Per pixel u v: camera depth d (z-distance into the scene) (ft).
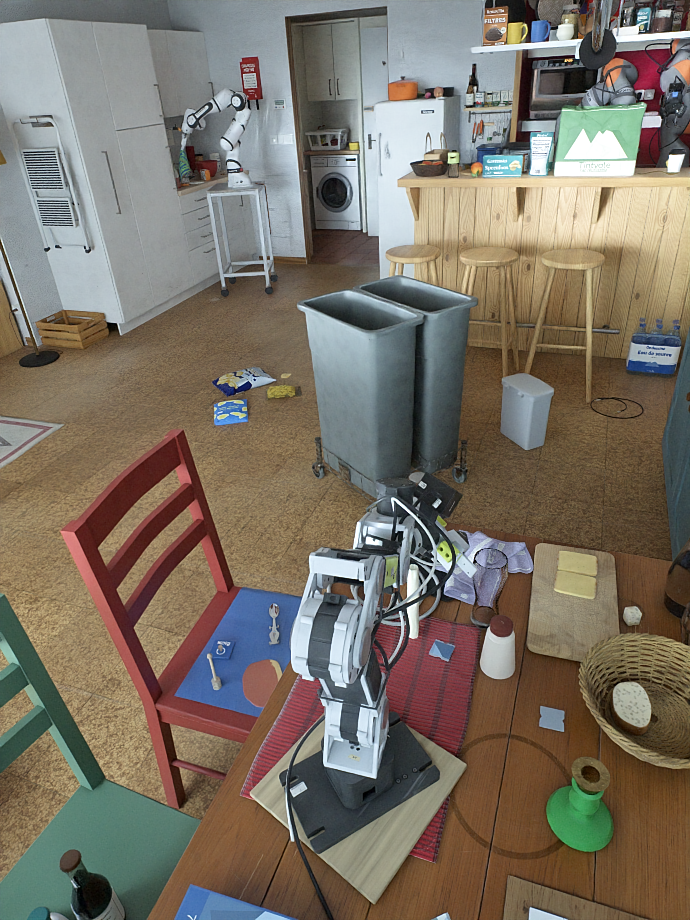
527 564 4.312
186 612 7.515
